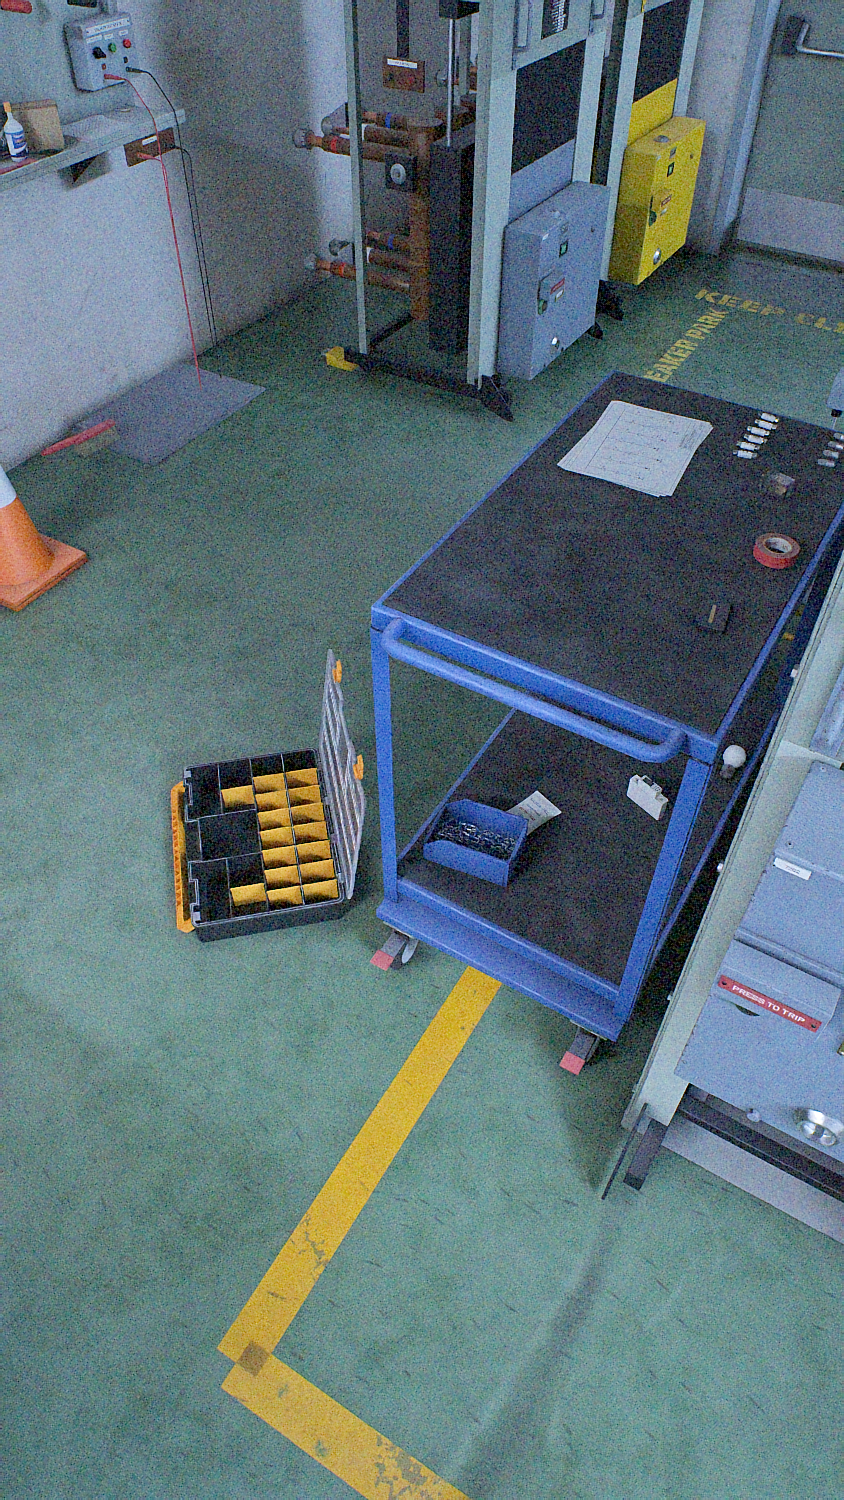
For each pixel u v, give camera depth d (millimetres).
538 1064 1778
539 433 3283
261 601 2677
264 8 3274
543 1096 1738
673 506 1494
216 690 2440
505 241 3022
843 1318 1493
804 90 3908
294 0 3375
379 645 1371
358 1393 1428
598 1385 1435
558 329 3333
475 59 3982
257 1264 1548
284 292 3959
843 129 3924
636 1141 1683
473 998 1868
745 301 4014
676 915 1739
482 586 1359
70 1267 1543
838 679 871
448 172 2913
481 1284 1529
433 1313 1501
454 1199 1618
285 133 3602
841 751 925
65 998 1866
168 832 2138
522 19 2625
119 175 3046
